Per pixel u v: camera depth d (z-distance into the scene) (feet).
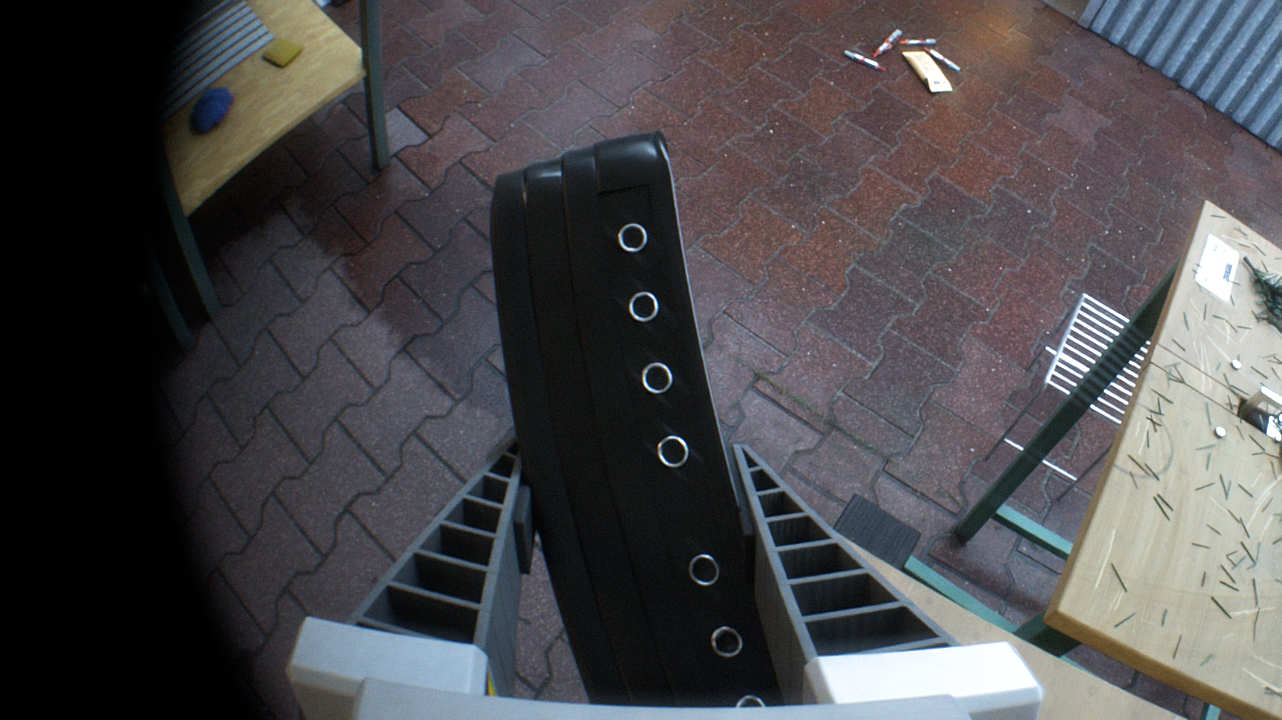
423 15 5.286
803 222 5.769
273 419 2.948
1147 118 8.833
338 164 4.104
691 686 0.376
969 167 6.961
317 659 0.170
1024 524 4.462
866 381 5.141
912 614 0.344
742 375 4.766
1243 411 2.415
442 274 4.132
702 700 0.375
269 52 3.258
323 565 2.713
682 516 0.403
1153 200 7.830
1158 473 2.103
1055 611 1.727
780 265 5.428
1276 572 2.042
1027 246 6.628
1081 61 9.061
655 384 0.416
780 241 5.564
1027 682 0.294
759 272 5.313
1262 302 2.788
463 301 4.109
